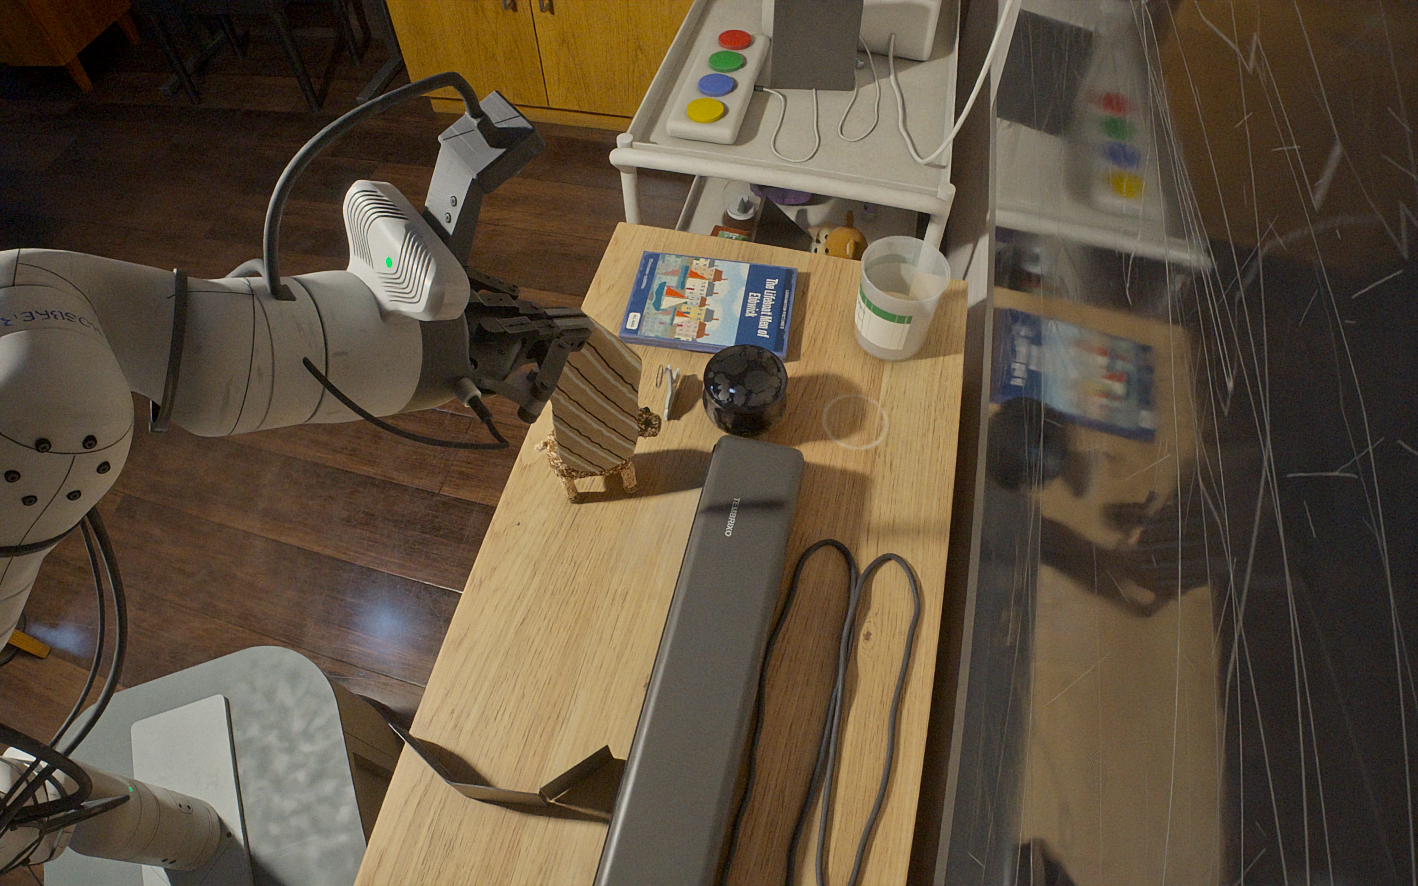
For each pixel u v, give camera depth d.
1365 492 0.076
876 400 0.880
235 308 0.311
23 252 0.262
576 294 1.792
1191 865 0.093
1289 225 0.101
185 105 2.281
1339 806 0.069
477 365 0.422
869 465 0.835
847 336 0.928
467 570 1.434
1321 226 0.092
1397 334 0.074
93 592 1.397
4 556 0.260
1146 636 0.125
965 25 1.981
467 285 0.355
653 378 0.898
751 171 1.061
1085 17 0.234
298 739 0.980
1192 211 0.136
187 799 0.868
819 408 0.874
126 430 0.267
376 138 2.128
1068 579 0.171
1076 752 0.143
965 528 0.918
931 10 1.243
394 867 0.623
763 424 0.812
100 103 2.330
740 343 0.905
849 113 1.249
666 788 0.605
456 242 0.373
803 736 0.687
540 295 1.792
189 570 1.427
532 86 1.968
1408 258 0.074
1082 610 0.158
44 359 0.235
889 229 1.667
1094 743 0.136
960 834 0.208
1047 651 0.175
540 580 0.769
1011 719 0.189
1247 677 0.092
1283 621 0.087
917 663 0.721
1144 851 0.107
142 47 2.517
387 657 1.344
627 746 0.683
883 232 1.662
